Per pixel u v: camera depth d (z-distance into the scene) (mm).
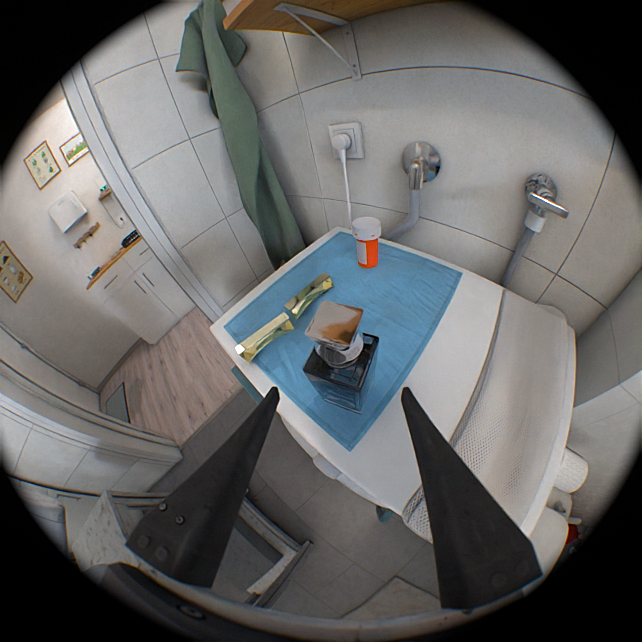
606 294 123
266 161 460
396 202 384
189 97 295
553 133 83
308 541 566
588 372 145
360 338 130
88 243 933
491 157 186
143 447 688
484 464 138
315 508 692
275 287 385
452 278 312
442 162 253
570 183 107
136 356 1564
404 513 134
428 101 183
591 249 125
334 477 221
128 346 1561
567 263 177
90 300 1107
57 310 846
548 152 109
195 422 1066
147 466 713
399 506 141
